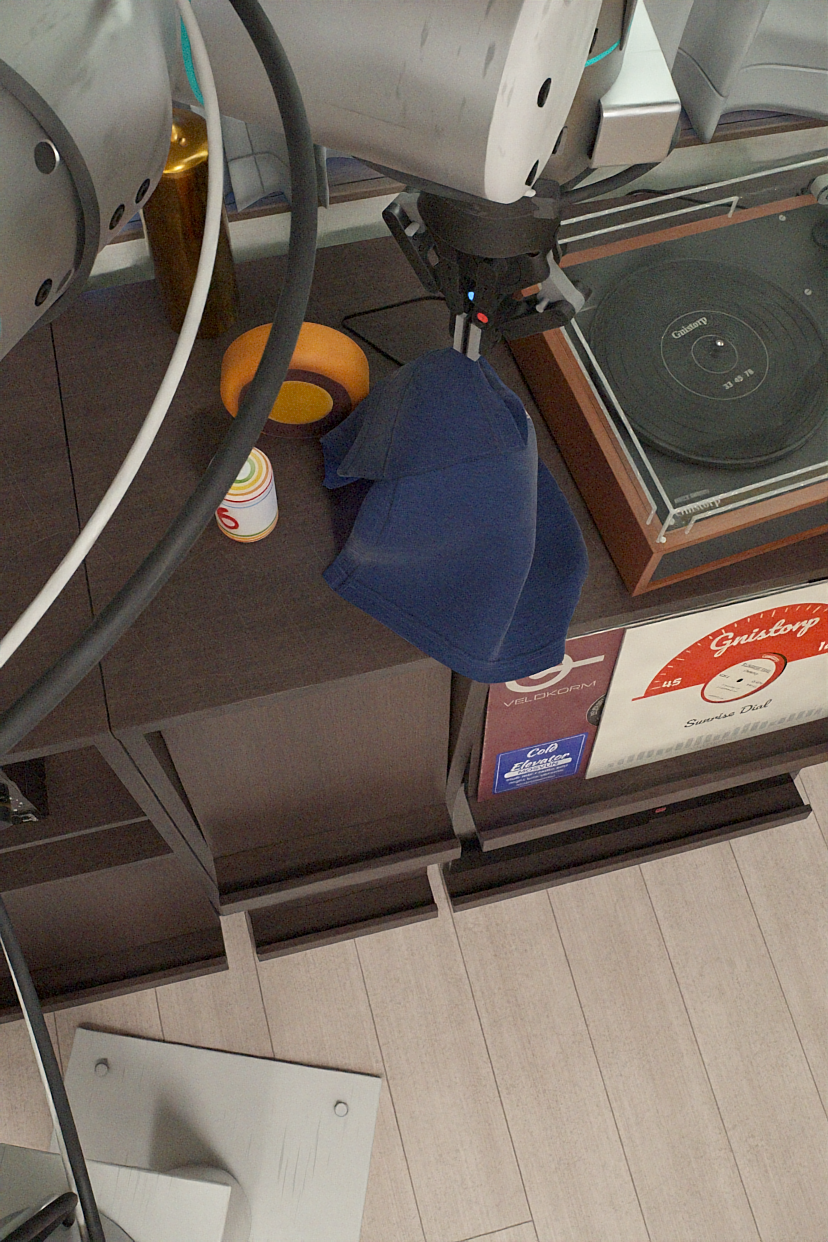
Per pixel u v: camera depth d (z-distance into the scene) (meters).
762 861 1.706
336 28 0.339
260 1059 1.560
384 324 1.013
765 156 1.174
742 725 1.277
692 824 1.700
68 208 0.290
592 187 0.503
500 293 0.619
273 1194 1.488
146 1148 1.507
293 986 1.615
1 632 0.879
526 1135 1.538
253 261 1.041
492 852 1.632
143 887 1.447
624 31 0.442
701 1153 1.532
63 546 0.912
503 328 0.641
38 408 0.967
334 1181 1.496
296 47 0.347
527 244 0.558
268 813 1.181
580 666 1.071
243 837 1.215
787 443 0.853
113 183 0.307
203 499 0.233
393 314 1.018
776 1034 1.600
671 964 1.641
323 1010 1.602
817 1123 1.550
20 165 0.271
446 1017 1.602
